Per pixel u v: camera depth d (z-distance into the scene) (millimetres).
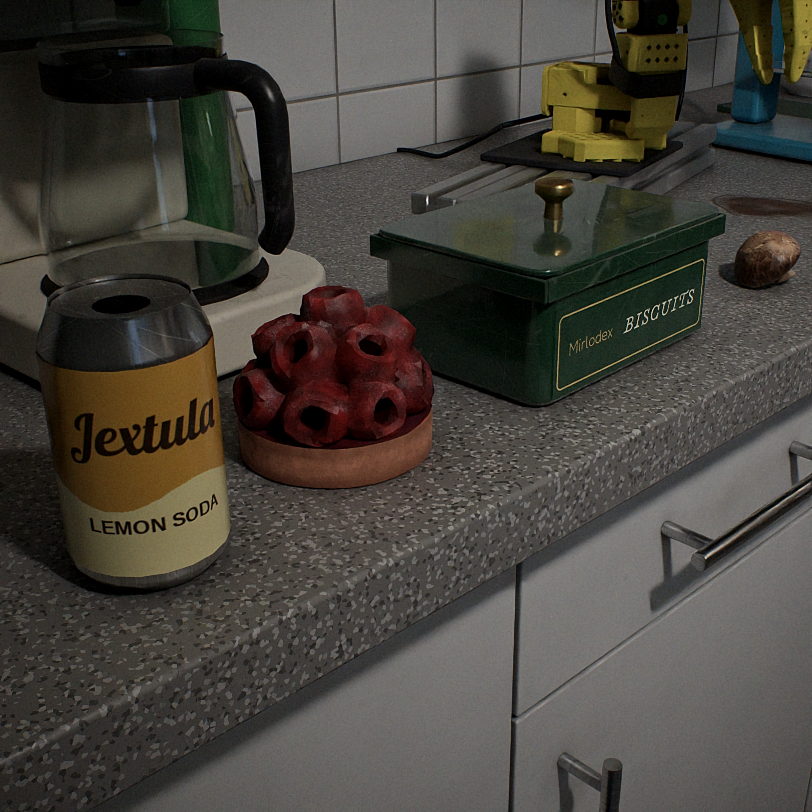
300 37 1079
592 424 583
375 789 574
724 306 747
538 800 699
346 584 452
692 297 678
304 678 449
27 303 640
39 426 588
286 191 602
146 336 402
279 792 521
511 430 577
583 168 930
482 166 957
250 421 525
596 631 687
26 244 712
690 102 1483
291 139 1107
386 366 516
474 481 528
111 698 387
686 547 739
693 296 679
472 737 624
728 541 684
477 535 503
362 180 1090
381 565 464
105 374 400
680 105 1319
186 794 479
